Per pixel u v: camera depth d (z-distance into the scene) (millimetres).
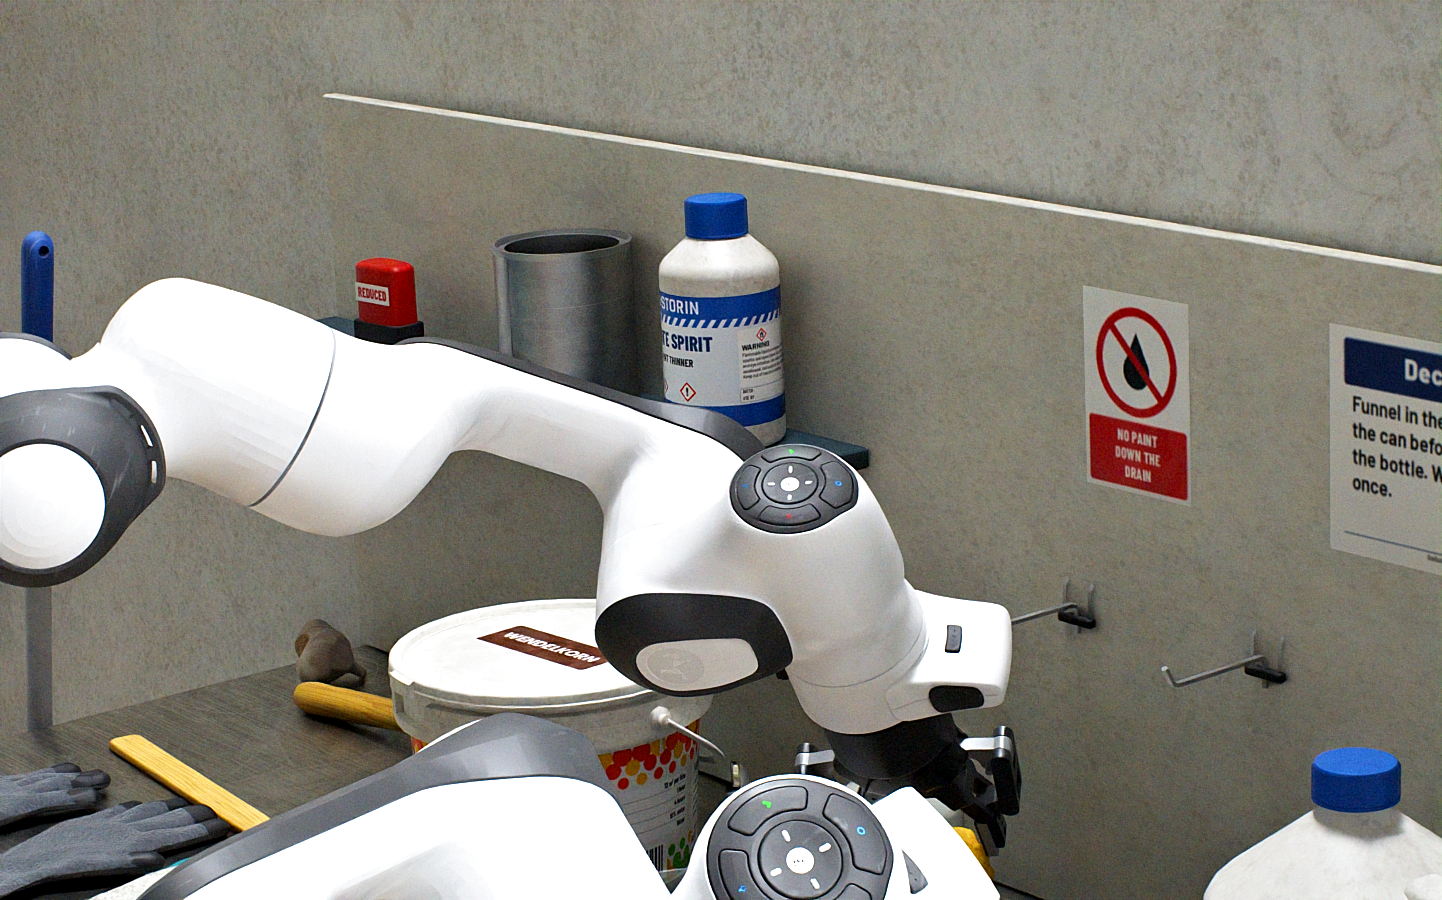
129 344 1853
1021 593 2476
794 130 2624
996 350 2448
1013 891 2545
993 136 2449
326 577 3314
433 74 3002
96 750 2964
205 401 1850
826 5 2566
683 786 2506
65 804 2788
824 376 2608
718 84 2687
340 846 1248
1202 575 2325
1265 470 2259
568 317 2707
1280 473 2249
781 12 2609
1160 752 2391
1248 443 2267
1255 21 2227
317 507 1891
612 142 2765
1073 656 2444
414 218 3018
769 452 1960
